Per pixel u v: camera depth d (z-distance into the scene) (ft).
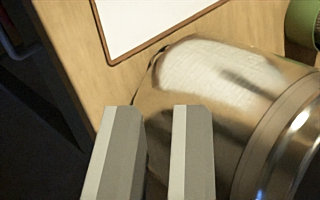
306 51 2.392
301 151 1.155
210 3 1.737
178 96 1.469
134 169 0.296
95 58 1.481
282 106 1.249
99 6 1.402
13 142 4.629
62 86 1.792
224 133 1.312
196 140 0.303
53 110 2.725
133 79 1.629
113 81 1.569
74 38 1.399
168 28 1.635
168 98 1.493
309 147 1.148
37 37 1.642
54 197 5.272
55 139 4.971
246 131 1.268
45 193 5.159
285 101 1.257
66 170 5.242
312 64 2.489
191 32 1.744
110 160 0.292
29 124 4.677
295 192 1.150
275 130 1.216
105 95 1.568
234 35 1.932
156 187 1.954
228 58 1.483
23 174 4.859
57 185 5.235
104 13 1.424
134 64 1.606
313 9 2.022
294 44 2.286
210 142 0.307
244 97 1.328
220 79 1.414
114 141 0.307
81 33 1.410
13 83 3.085
